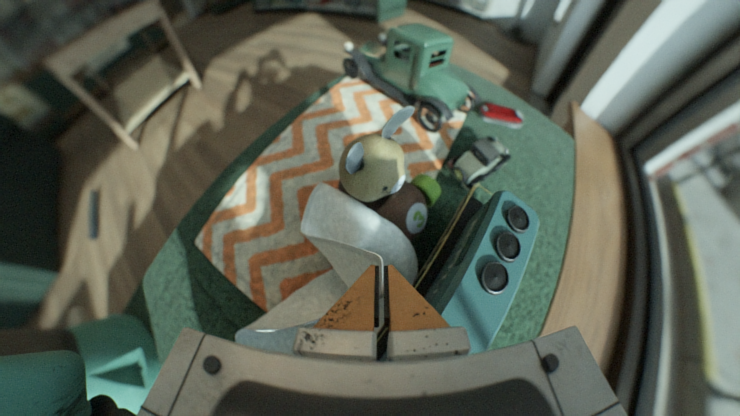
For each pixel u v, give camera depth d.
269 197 0.227
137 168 0.970
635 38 0.171
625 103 0.266
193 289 0.185
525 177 0.253
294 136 0.263
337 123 0.273
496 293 0.108
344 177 0.156
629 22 0.188
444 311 0.107
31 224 0.526
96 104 0.622
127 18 0.518
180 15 4.121
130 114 0.995
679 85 0.148
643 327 0.140
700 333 0.416
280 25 1.818
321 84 1.209
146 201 0.865
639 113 0.248
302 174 0.240
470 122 0.289
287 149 0.255
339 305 0.084
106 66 1.485
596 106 0.332
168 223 0.817
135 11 0.528
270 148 0.256
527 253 0.120
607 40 0.270
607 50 0.266
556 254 0.210
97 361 0.082
